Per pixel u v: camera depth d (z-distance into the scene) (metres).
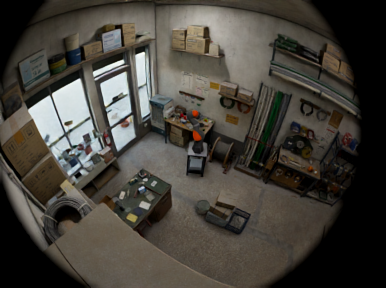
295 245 2.087
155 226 2.798
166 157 4.211
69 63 2.064
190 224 2.845
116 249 0.179
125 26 2.563
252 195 3.283
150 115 4.645
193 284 0.142
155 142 4.626
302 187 3.040
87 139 2.959
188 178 3.720
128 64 3.470
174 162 4.088
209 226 2.795
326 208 2.539
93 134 3.031
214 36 2.971
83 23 2.052
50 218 0.400
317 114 2.408
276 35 2.265
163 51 3.825
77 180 2.762
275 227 2.571
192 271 0.159
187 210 3.092
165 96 4.453
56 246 0.154
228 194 2.578
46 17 1.341
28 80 1.476
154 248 0.188
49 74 1.774
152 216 2.707
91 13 2.069
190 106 4.292
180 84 4.097
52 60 1.707
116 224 0.213
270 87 2.833
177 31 3.051
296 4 0.930
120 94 3.551
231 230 2.656
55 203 0.453
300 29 1.899
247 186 3.484
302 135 2.698
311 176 2.618
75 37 1.867
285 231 2.435
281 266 1.796
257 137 3.434
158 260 0.173
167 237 2.622
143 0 2.675
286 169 3.004
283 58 2.425
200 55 3.385
